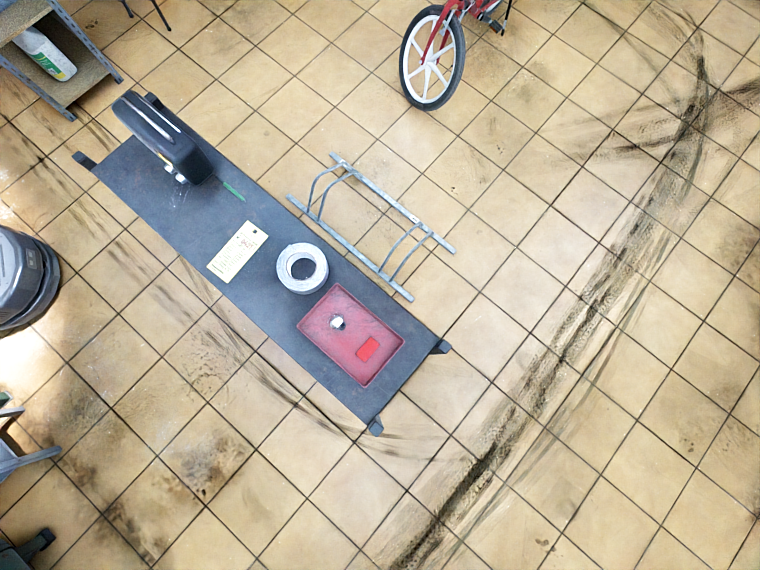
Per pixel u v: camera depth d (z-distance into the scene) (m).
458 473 1.672
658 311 1.854
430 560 1.592
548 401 1.748
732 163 2.047
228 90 2.097
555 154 2.041
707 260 1.918
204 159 0.935
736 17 2.272
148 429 1.691
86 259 1.864
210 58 2.143
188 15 2.208
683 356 1.806
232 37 2.178
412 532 1.615
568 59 2.184
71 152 1.994
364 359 0.904
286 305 0.944
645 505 1.655
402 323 0.939
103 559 1.574
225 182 1.008
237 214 0.997
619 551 1.612
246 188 1.014
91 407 1.708
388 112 2.081
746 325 1.845
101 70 1.996
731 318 1.852
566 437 1.713
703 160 2.048
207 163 0.954
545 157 2.036
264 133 2.039
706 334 1.832
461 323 1.824
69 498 1.623
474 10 1.906
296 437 1.695
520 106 2.106
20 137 2.009
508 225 1.942
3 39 1.591
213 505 1.626
